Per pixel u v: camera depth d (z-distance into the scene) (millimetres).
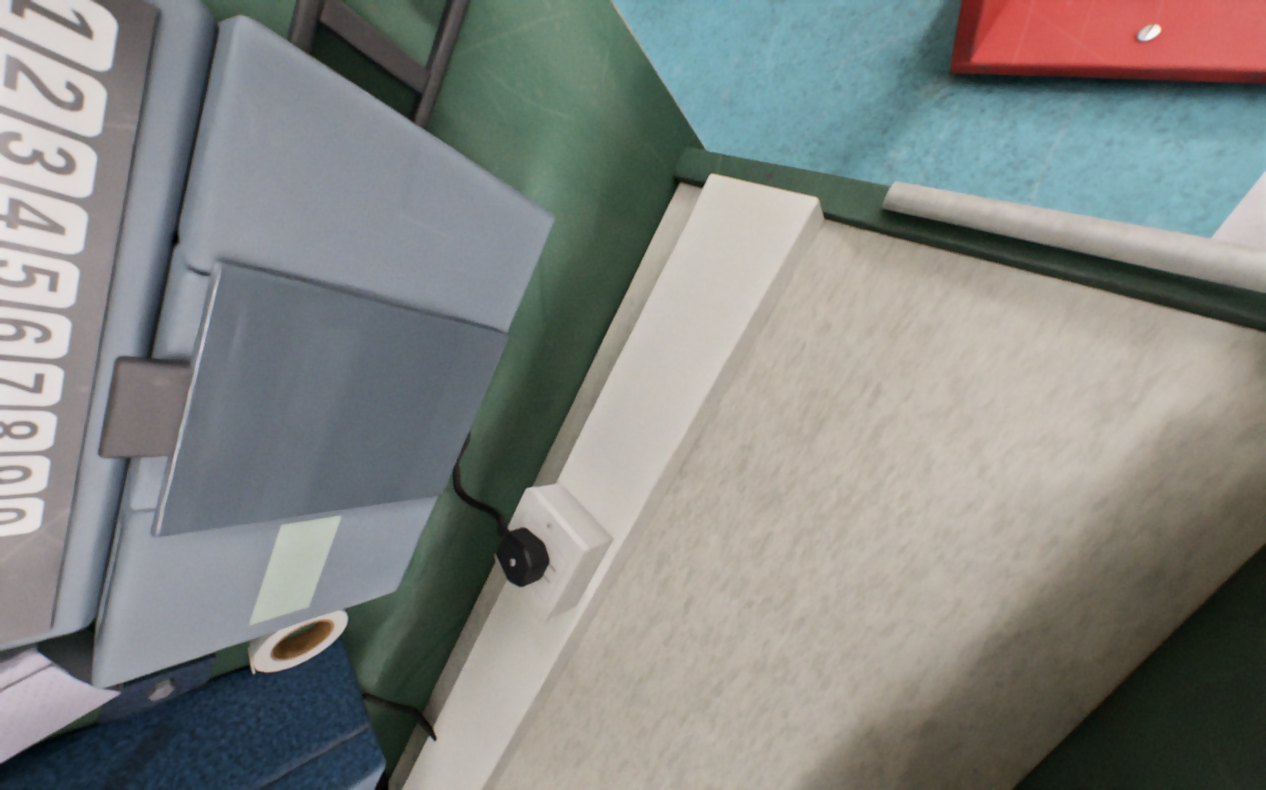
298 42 166
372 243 160
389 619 411
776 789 285
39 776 226
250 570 192
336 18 170
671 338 334
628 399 354
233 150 122
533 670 389
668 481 348
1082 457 214
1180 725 164
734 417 330
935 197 237
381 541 242
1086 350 217
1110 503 207
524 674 396
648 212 383
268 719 291
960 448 244
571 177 304
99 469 161
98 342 143
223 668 301
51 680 196
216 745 268
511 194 192
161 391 132
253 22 113
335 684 329
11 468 143
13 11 104
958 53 288
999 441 234
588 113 287
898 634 253
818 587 282
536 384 392
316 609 233
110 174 127
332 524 212
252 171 127
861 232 288
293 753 282
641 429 343
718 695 316
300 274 149
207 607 186
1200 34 229
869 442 273
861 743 259
